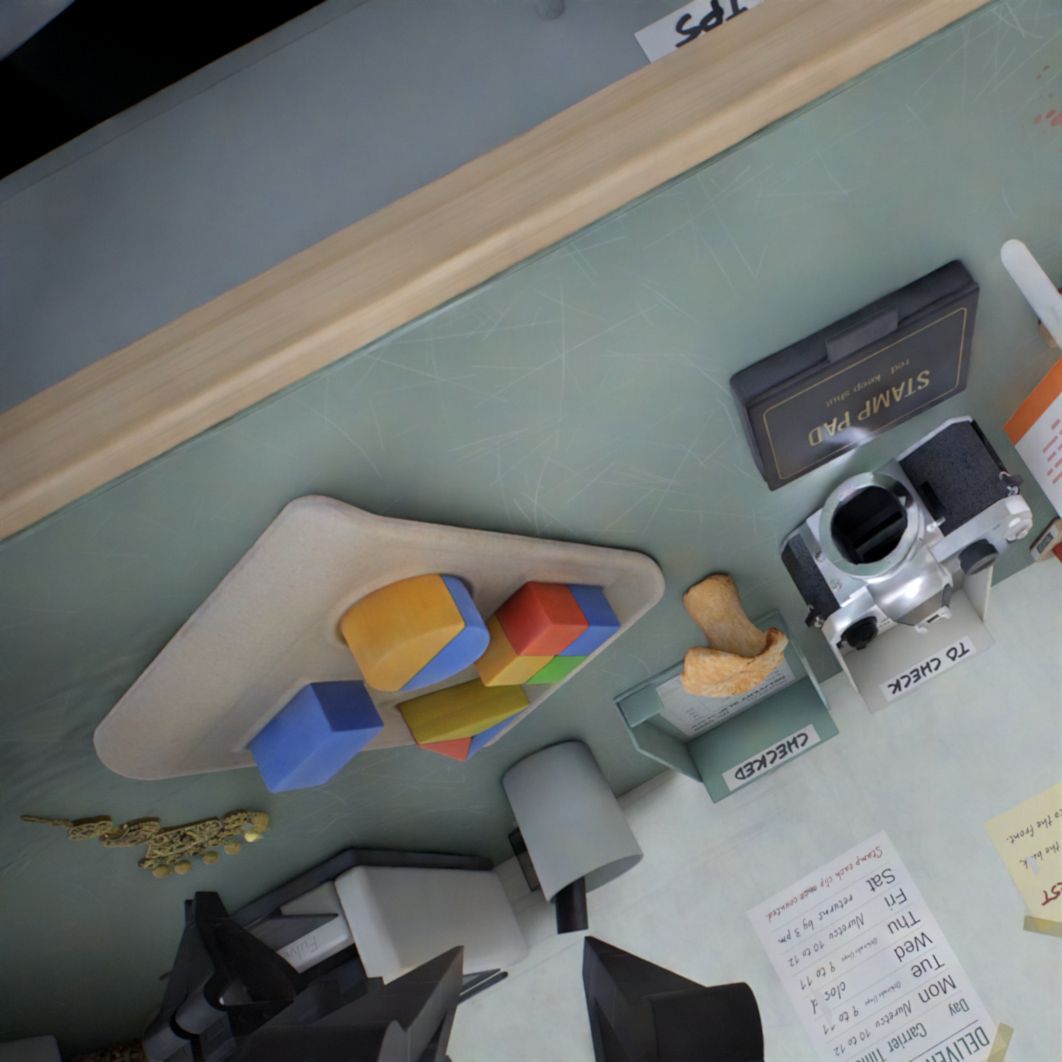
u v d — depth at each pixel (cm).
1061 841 79.5
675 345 33.3
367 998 17.4
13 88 66.8
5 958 49.8
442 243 26.0
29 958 51.3
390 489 32.5
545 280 27.8
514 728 57.0
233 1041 41.3
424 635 34.0
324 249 26.4
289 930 56.0
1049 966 77.4
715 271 31.1
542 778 61.6
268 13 71.5
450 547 34.2
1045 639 84.0
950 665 76.6
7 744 34.4
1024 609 84.9
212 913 46.1
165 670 33.8
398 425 30.0
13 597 28.4
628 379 33.6
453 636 35.3
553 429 34.0
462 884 70.6
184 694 34.4
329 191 30.9
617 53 31.1
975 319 38.7
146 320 30.5
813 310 35.5
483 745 48.0
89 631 31.3
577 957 81.7
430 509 34.5
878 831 81.5
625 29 31.3
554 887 60.0
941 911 79.4
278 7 71.2
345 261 26.2
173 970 44.2
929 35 27.2
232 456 27.8
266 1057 13.6
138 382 26.0
